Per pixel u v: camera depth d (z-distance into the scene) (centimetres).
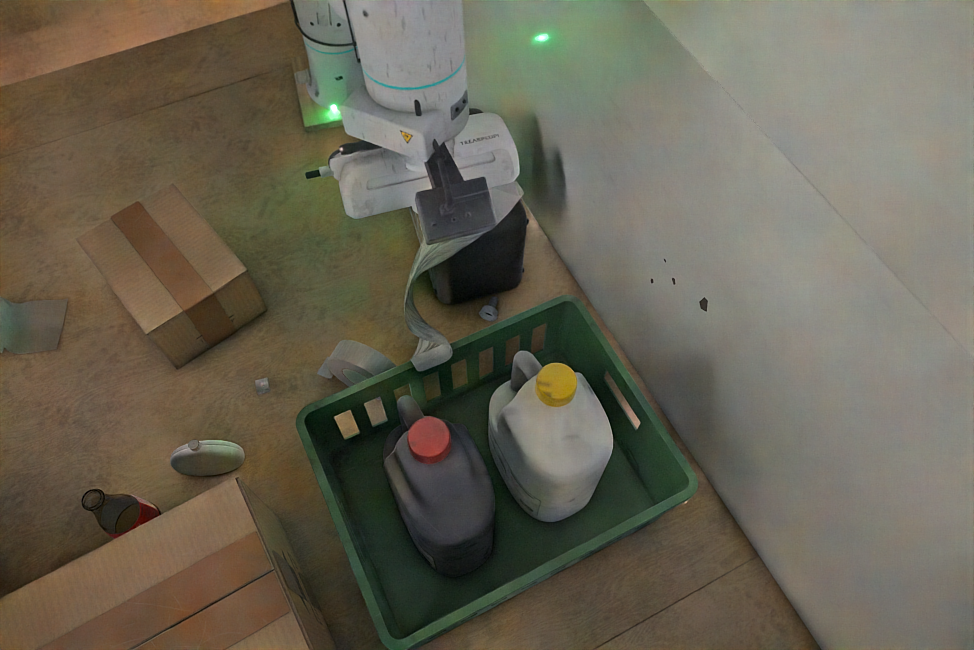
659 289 95.7
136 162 134.3
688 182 79.3
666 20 71.5
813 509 82.6
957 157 48.6
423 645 94.4
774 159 65.2
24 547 99.9
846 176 58.2
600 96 89.6
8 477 104.8
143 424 109.0
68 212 128.4
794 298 70.5
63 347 115.2
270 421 109.4
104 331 116.7
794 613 96.8
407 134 65.9
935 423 60.1
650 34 74.9
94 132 137.9
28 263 123.0
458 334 117.1
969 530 61.4
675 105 75.8
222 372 113.4
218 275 108.1
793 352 74.2
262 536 82.1
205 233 111.9
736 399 88.7
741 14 61.7
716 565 99.7
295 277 122.2
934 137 49.6
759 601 97.5
